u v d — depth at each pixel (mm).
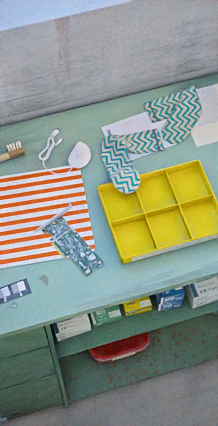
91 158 1924
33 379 2113
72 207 1850
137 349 2433
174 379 2514
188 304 2161
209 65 2035
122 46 1860
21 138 1955
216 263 1779
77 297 1738
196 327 2527
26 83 1871
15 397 2193
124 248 1795
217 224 1826
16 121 1992
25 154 1931
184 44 1926
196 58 1991
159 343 2500
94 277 1762
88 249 1792
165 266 1775
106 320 2110
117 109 2000
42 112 1992
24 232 1817
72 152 1915
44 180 1888
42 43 1764
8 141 1951
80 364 2466
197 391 2494
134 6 1750
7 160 1922
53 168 1906
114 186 1841
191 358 2475
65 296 1739
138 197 1837
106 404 2474
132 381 2438
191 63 2004
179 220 1832
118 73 1947
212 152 1932
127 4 1737
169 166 1912
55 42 1774
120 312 2120
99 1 1731
